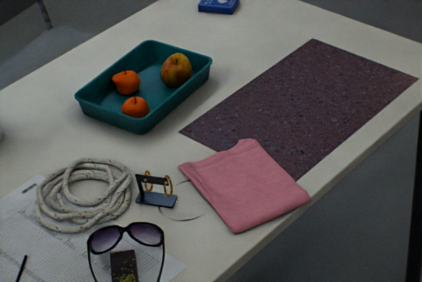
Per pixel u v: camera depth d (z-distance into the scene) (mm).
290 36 2174
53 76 2104
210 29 2227
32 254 1625
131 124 1878
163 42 2193
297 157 1796
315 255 2612
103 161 1818
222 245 1611
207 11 2294
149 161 1820
